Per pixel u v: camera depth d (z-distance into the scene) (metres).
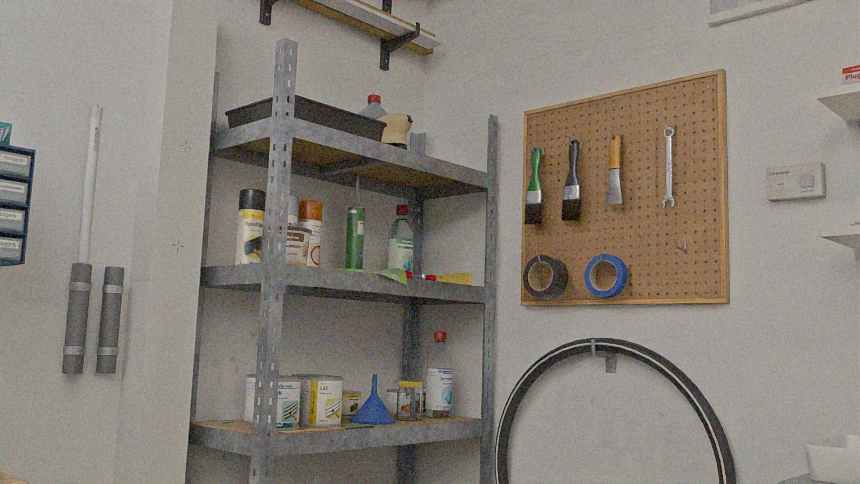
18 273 1.693
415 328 2.570
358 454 2.356
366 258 2.433
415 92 2.646
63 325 1.754
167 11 1.907
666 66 2.065
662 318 1.988
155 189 1.840
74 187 1.793
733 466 1.782
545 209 2.246
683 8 2.051
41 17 1.764
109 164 1.856
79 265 1.744
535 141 2.299
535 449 2.199
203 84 1.941
